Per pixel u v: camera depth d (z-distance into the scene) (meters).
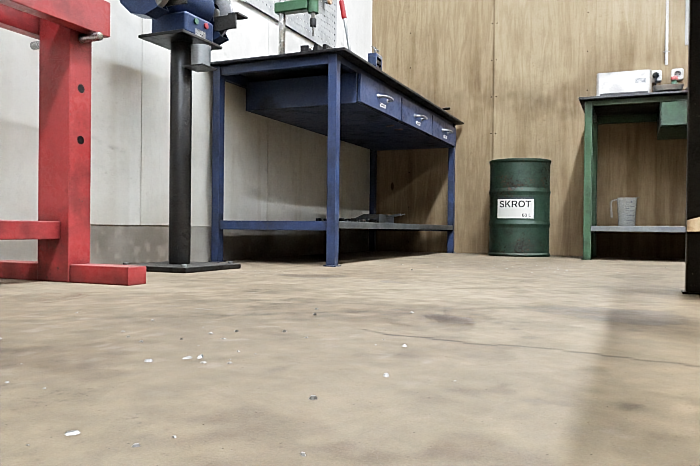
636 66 4.072
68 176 1.800
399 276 2.179
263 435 0.491
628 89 3.802
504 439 0.488
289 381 0.666
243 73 2.907
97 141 2.365
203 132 2.942
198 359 0.771
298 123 3.493
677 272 2.568
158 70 2.661
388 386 0.649
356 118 3.316
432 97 4.602
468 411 0.563
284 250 3.642
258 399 0.594
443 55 4.569
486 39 4.448
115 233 2.458
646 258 3.917
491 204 4.101
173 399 0.591
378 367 0.738
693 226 1.471
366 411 0.559
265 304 1.336
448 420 0.535
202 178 2.940
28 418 0.528
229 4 2.541
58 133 1.815
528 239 3.943
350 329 1.015
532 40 4.326
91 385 0.640
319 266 2.707
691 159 1.666
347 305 1.334
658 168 4.023
